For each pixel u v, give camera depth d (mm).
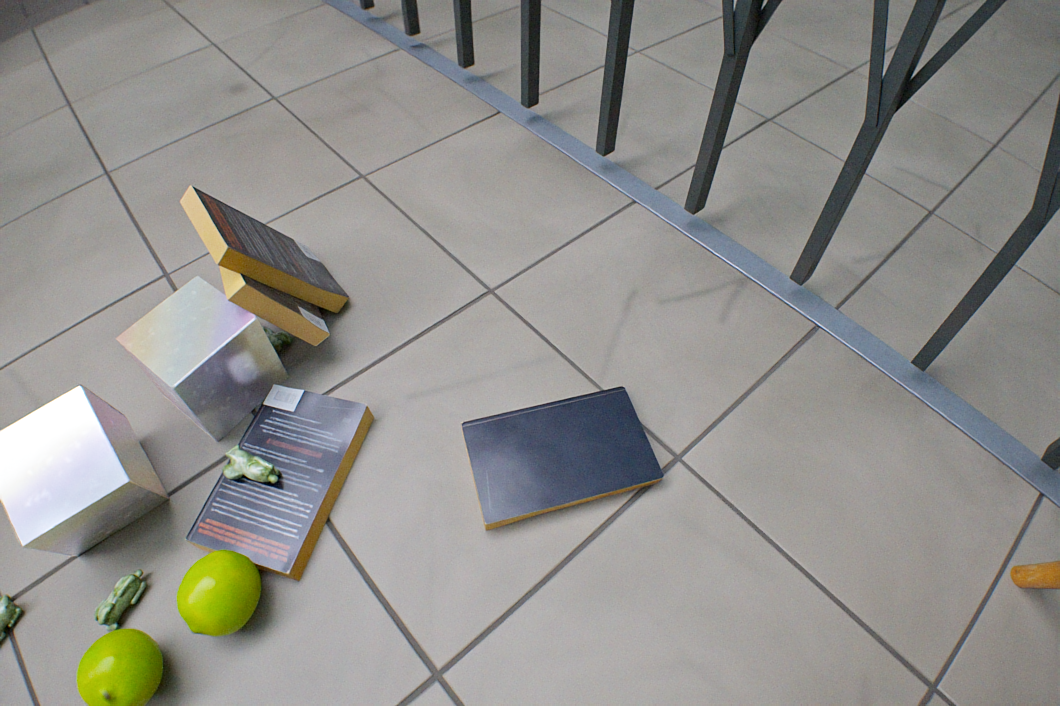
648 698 468
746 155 918
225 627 455
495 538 548
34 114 997
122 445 509
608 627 502
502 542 546
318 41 1132
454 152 907
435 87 1023
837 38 1195
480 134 937
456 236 793
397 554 537
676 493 577
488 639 495
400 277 746
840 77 1092
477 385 650
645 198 841
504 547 543
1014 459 596
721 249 781
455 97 1003
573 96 1011
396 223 807
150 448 594
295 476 559
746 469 594
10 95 1049
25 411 616
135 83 1049
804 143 944
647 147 924
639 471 568
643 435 592
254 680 468
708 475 590
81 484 459
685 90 1032
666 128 957
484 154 905
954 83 1106
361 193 844
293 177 867
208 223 564
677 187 865
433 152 906
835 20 1252
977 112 1041
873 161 922
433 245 782
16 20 1294
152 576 515
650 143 931
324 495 549
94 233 793
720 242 789
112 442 484
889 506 570
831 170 902
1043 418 633
